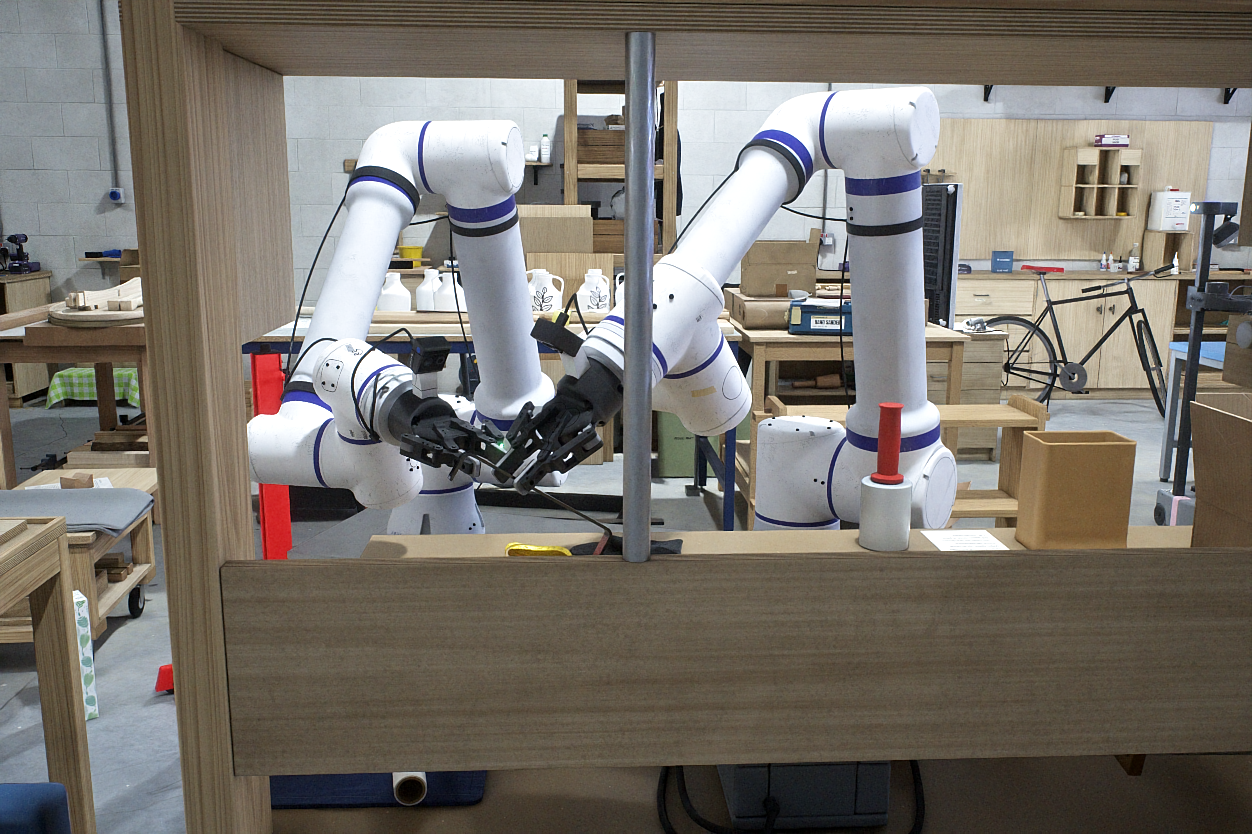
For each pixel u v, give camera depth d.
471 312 1.946
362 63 0.876
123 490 3.407
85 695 2.941
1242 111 7.872
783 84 7.643
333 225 7.649
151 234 0.705
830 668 0.794
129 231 7.575
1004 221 7.909
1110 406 7.536
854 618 0.788
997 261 7.688
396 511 2.188
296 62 0.873
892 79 0.969
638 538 0.766
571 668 0.782
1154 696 0.815
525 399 2.037
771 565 0.776
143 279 0.710
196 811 0.786
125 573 3.533
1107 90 7.760
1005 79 0.962
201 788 0.783
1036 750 0.818
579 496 4.938
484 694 0.782
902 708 0.804
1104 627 0.801
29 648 3.418
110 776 2.671
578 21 0.695
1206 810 0.930
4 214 7.503
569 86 5.629
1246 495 1.382
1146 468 5.802
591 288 4.631
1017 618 0.795
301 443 1.505
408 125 1.795
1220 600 0.802
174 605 0.755
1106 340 7.656
